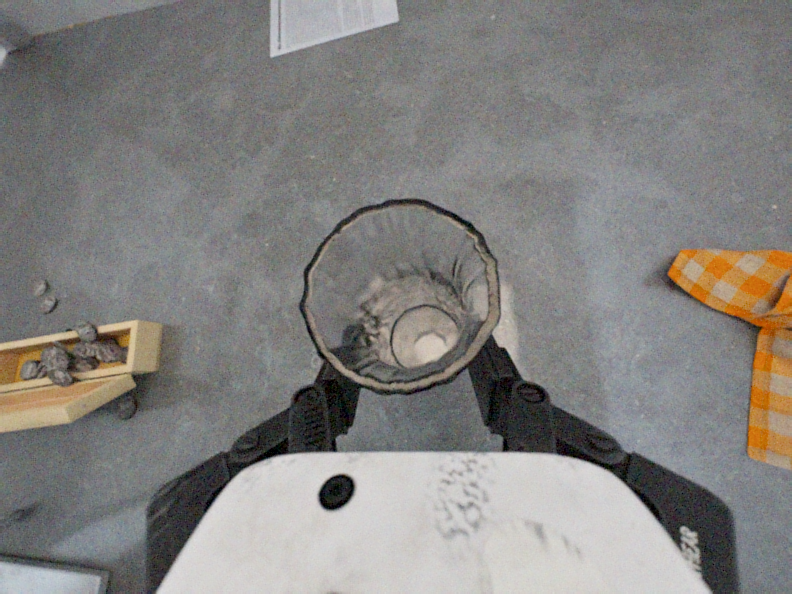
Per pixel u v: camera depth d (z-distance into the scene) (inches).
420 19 15.35
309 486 2.38
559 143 12.22
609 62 12.76
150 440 12.10
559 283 10.82
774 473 8.47
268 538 2.03
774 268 9.42
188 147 15.99
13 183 17.85
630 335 9.99
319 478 2.44
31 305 15.11
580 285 10.67
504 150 12.58
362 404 10.97
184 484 3.05
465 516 2.06
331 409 3.84
